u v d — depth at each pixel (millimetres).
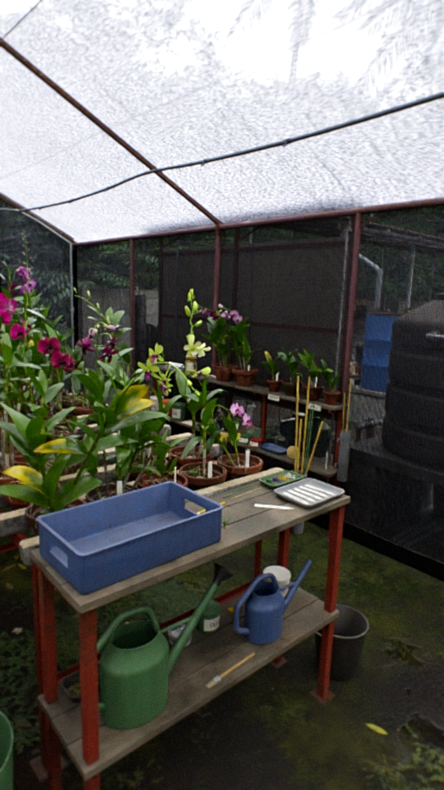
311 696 1863
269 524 1485
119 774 1529
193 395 1918
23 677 1906
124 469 1581
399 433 2781
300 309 3218
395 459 2815
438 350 2567
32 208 4609
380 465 3001
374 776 1551
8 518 1470
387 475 2863
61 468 1341
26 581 2538
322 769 1570
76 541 1330
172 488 1520
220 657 1548
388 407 2816
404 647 2146
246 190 3129
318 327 3125
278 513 1563
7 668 1948
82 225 4888
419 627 2281
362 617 2013
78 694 1370
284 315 3325
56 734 1379
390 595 2524
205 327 4088
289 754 1619
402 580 2664
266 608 1591
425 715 1791
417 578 2689
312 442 3254
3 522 1461
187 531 1280
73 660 2005
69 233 5299
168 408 1914
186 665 1509
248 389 3362
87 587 1103
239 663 1513
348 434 2868
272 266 3476
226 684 1442
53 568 1209
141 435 1578
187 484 1716
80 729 1272
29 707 1759
